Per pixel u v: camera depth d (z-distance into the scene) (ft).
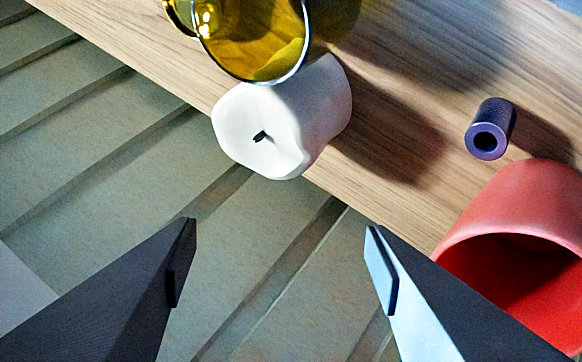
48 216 1.177
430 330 0.274
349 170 1.257
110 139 1.379
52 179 1.229
